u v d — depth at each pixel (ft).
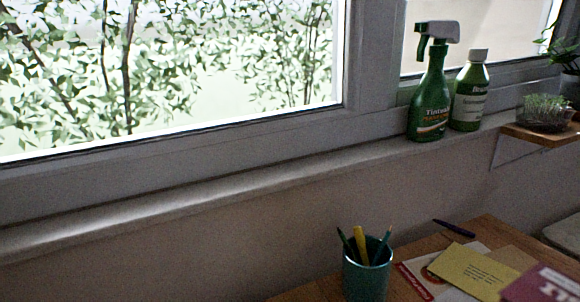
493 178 2.572
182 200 1.525
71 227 1.368
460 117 2.122
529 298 0.853
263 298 2.010
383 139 2.098
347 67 1.839
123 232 1.398
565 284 0.888
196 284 1.751
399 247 2.170
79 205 1.482
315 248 2.030
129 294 1.603
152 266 1.596
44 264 1.374
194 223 1.600
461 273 1.890
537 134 2.048
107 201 1.522
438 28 1.755
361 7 1.693
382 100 1.984
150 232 1.521
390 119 2.071
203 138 1.630
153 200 1.539
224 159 1.696
